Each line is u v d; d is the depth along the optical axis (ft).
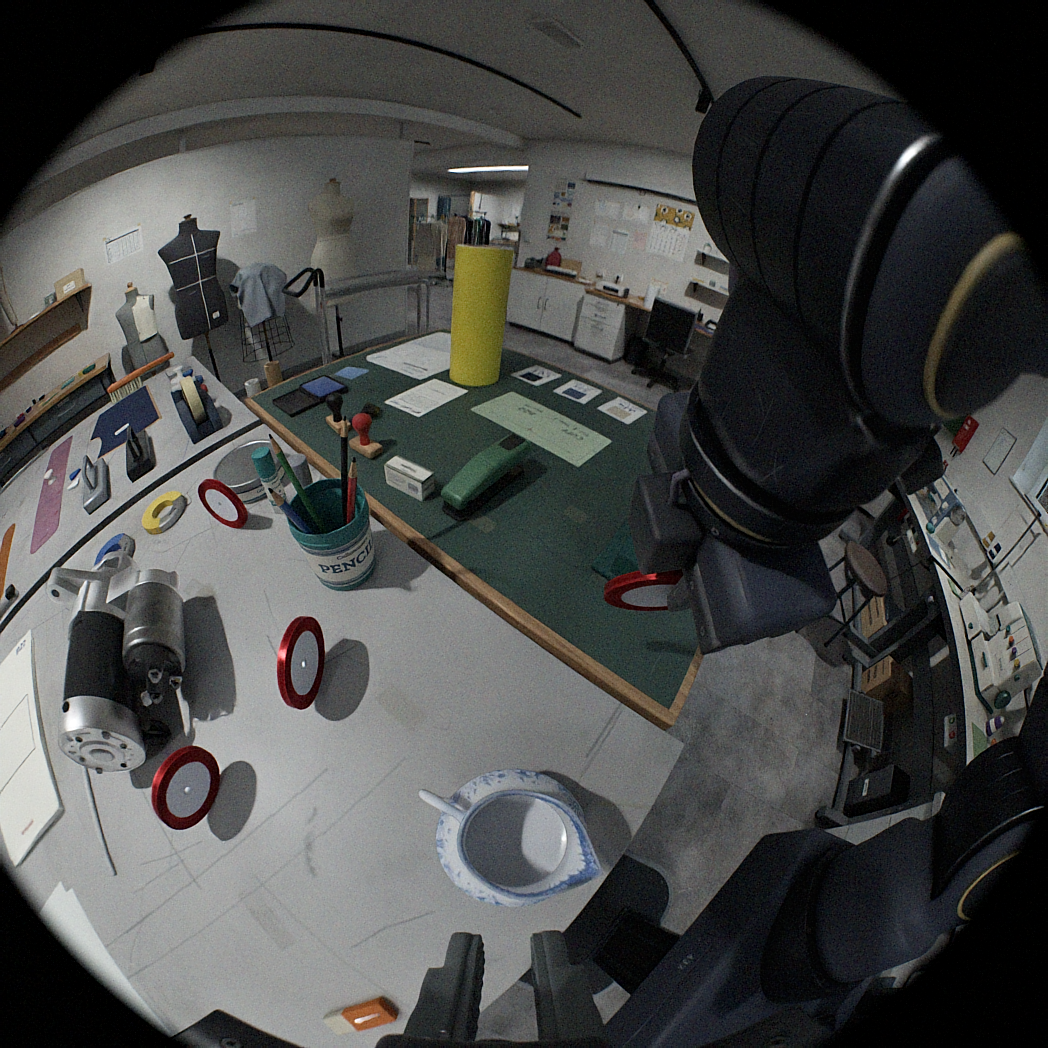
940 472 0.242
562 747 0.936
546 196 9.880
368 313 9.719
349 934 0.490
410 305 14.786
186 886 0.418
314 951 0.423
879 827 1.489
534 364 2.891
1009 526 1.917
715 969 0.332
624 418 2.402
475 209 19.099
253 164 3.810
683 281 9.424
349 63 2.096
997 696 1.064
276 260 6.277
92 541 1.100
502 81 3.609
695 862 2.620
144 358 4.320
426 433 1.995
